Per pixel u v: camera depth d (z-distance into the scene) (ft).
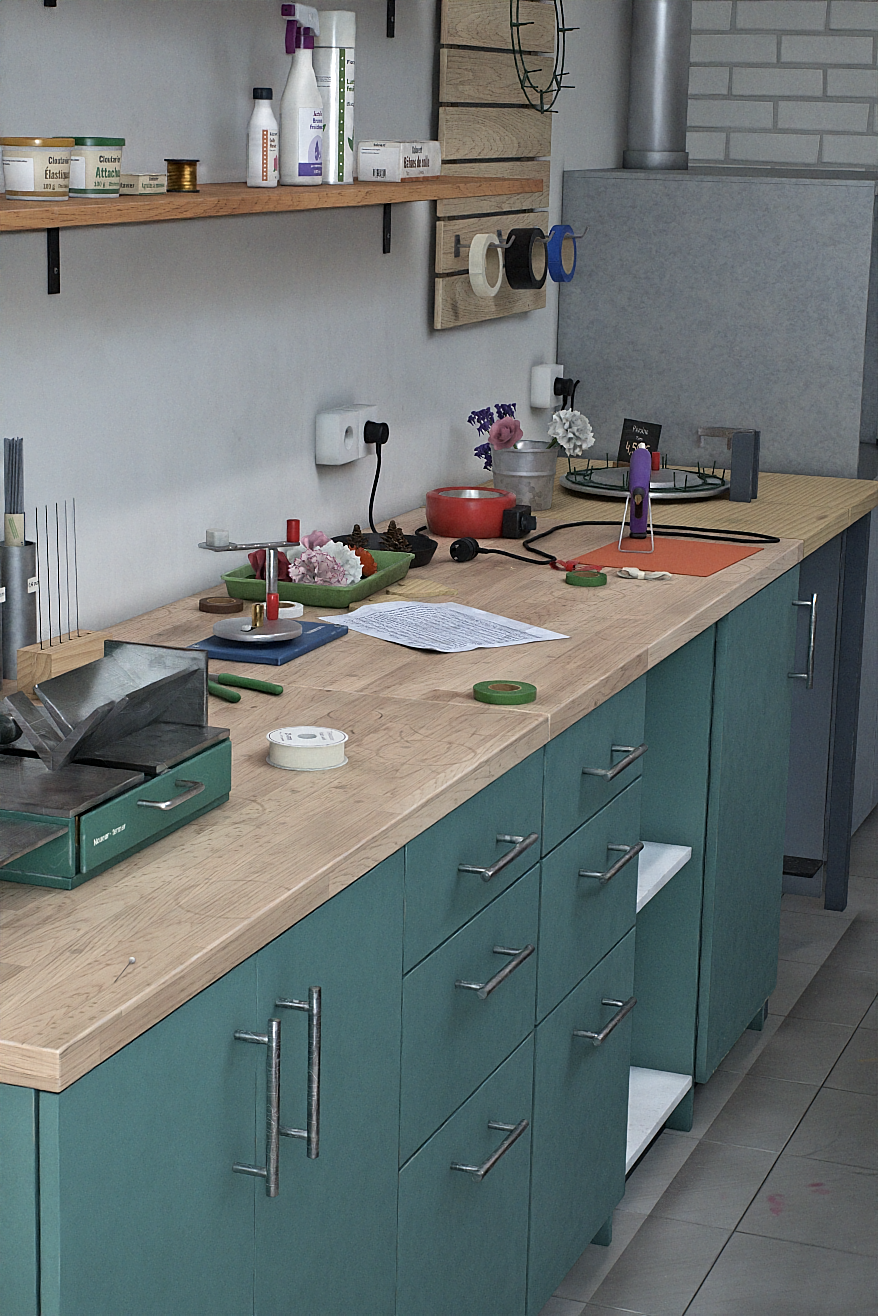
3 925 7.211
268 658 10.608
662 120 17.622
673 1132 13.200
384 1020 8.498
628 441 16.598
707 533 14.199
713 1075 13.997
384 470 14.325
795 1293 11.442
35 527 10.621
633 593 12.385
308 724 9.621
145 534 11.588
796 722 17.009
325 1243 8.185
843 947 16.197
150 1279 6.949
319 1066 7.592
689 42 17.634
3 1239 6.463
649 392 16.916
